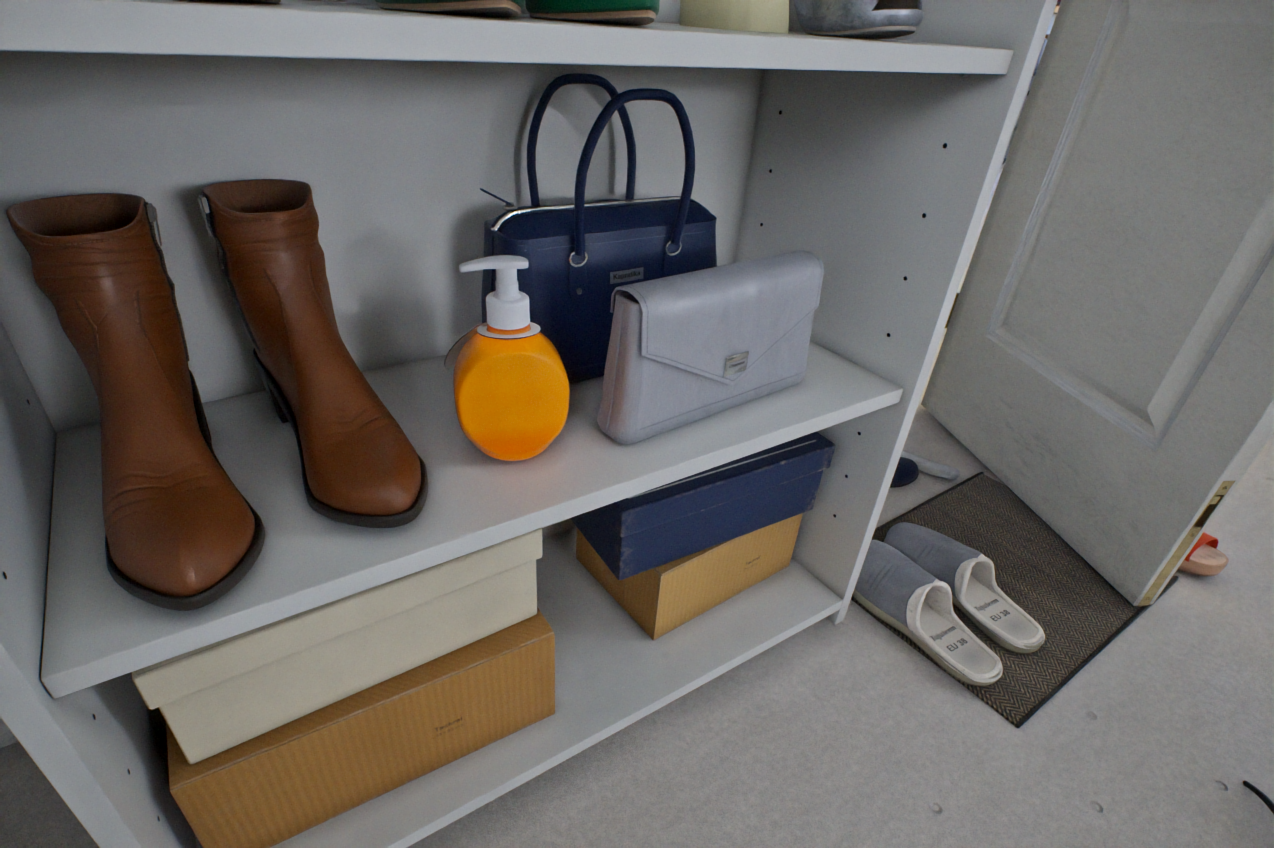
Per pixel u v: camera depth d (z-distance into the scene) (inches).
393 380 26.96
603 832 26.92
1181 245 35.37
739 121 31.65
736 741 30.66
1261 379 31.79
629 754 29.81
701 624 33.82
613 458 23.22
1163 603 39.97
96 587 16.95
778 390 27.94
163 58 19.49
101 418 17.91
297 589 17.30
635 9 15.16
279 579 17.56
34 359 21.33
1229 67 32.68
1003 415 48.61
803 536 37.19
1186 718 33.19
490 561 23.53
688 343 22.92
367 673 23.08
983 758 30.69
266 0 13.13
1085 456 41.78
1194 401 34.96
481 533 19.70
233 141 21.37
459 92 24.31
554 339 25.84
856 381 29.39
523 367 20.59
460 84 24.19
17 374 20.35
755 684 33.36
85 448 21.87
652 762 29.56
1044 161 43.97
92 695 17.88
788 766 29.79
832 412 26.95
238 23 11.06
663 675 31.08
